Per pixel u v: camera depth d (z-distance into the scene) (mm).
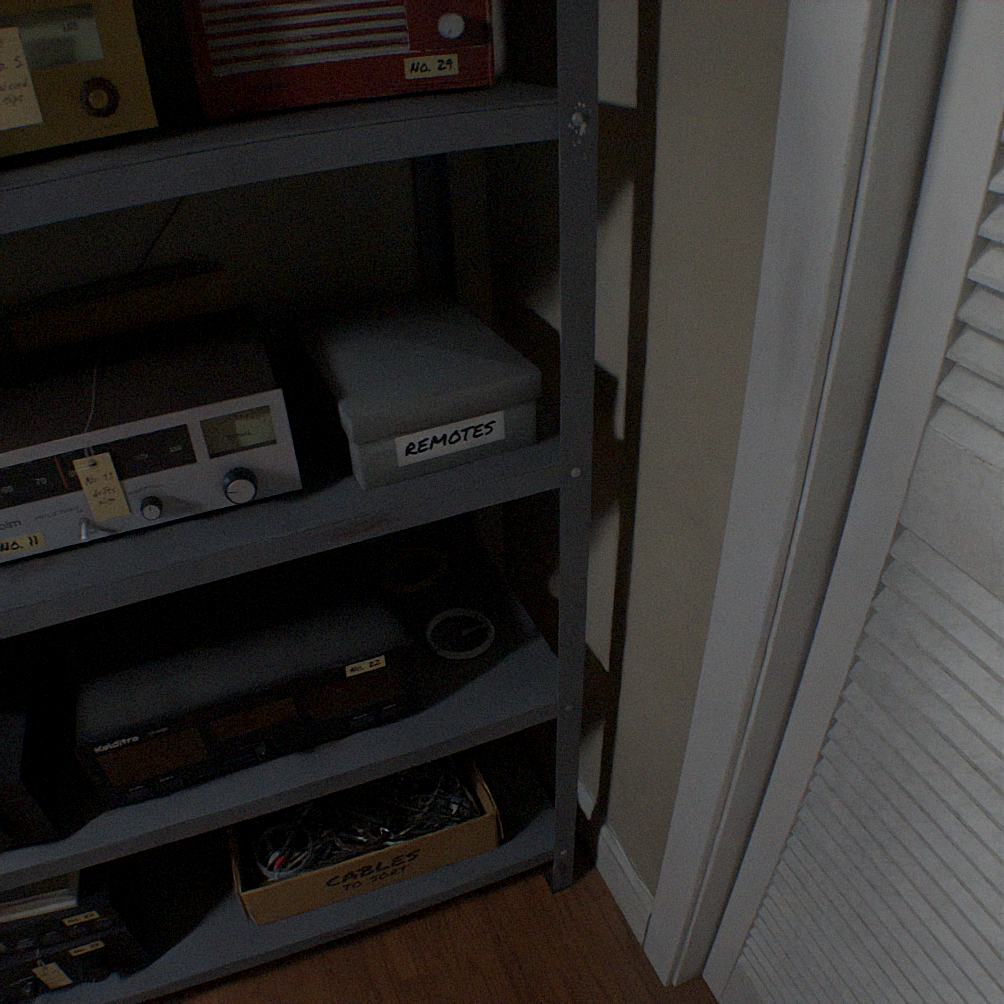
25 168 570
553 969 1260
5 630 705
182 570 744
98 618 1052
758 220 602
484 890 1389
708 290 693
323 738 1012
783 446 627
